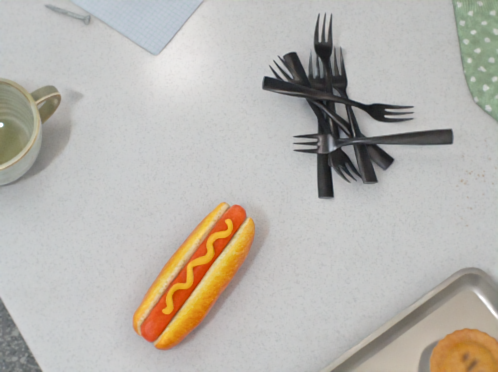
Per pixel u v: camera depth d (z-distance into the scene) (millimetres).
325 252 1064
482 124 1117
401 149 1106
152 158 1099
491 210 1082
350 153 1104
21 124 1096
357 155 1081
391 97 1127
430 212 1081
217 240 1017
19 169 1043
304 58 1143
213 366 1022
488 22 1152
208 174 1093
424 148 1106
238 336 1033
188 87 1129
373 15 1163
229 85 1130
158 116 1116
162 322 989
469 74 1131
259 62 1141
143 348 1027
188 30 1154
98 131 1109
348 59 1143
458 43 1152
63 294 1046
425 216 1079
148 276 1053
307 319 1039
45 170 1093
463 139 1111
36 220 1073
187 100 1123
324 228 1074
